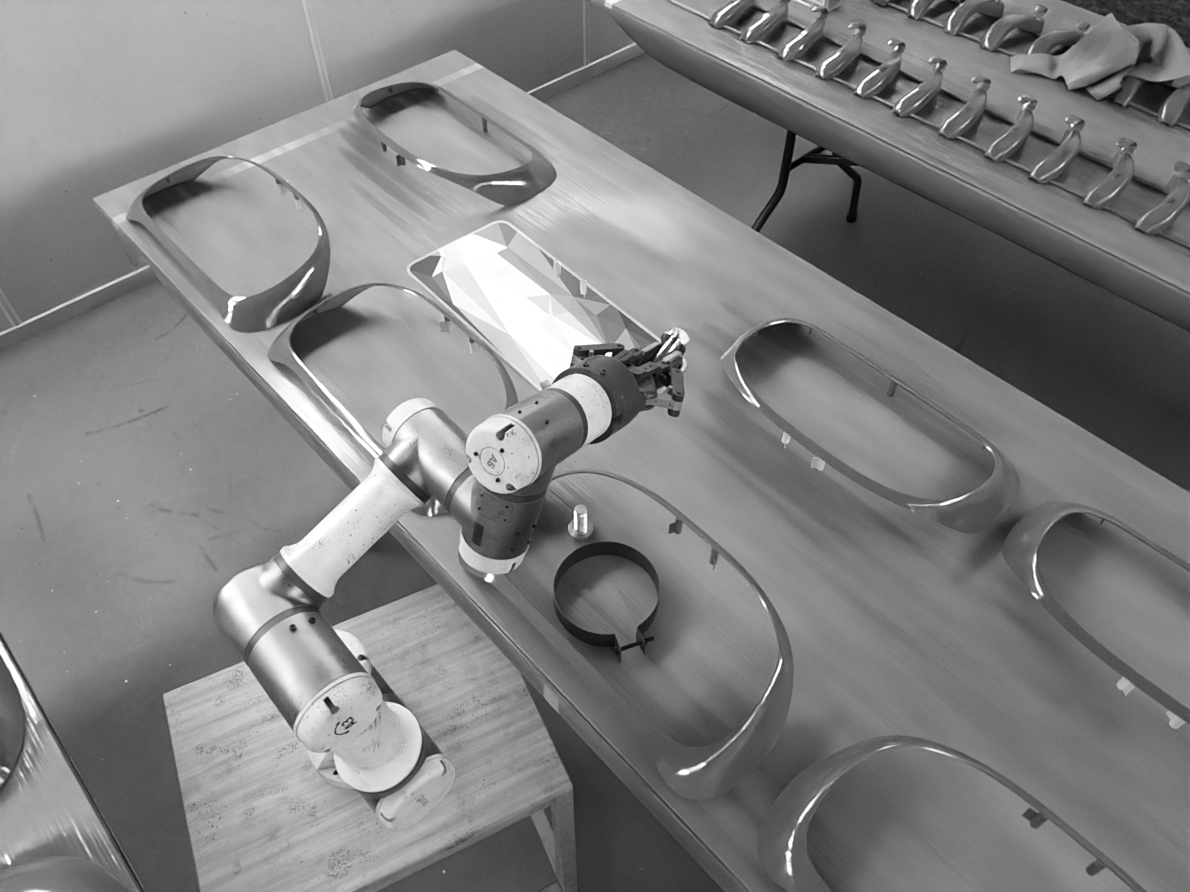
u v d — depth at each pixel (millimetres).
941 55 1993
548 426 761
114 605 1958
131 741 1767
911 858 926
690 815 952
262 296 1413
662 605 1111
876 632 1090
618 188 1666
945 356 1392
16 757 983
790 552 1162
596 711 1024
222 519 2104
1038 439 1287
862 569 1146
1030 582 1077
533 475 749
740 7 2059
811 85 1907
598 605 1111
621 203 1637
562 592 1122
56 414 2308
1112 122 1824
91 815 947
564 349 1392
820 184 2975
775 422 1226
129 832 1659
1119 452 1273
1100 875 917
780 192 2430
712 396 1335
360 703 772
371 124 1682
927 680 1051
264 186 1662
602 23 3300
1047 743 1004
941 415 1315
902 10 2121
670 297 1475
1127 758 994
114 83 2271
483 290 1478
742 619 1100
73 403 2332
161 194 1643
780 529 1185
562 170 1702
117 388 2367
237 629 805
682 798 963
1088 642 1018
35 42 2103
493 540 801
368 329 1421
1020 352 2479
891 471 1248
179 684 1844
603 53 3389
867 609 1110
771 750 996
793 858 898
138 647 1895
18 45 2083
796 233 2808
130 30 2228
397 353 1387
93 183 2374
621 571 1142
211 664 1872
